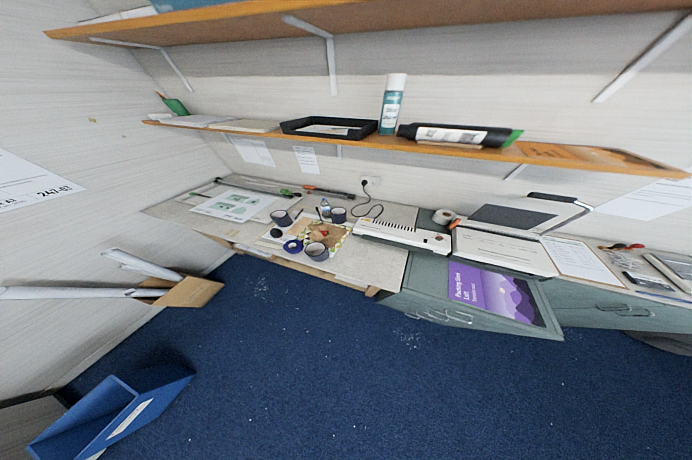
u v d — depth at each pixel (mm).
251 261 1586
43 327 791
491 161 643
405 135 523
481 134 451
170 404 873
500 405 880
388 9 319
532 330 492
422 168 765
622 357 1042
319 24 401
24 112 583
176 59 688
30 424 705
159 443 778
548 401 893
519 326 500
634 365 1013
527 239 672
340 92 602
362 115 647
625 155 436
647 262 641
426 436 800
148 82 800
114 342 1052
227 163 1255
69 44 608
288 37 512
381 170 850
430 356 1038
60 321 831
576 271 645
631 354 1055
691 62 347
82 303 874
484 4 296
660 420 845
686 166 485
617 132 469
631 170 373
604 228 737
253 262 1577
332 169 956
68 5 583
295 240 717
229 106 806
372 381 948
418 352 1053
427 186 846
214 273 1481
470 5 300
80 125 685
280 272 1495
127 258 823
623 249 723
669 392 924
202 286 1206
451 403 884
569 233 820
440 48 438
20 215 644
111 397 767
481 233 690
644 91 396
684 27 316
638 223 671
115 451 760
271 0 322
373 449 770
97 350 997
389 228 720
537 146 496
